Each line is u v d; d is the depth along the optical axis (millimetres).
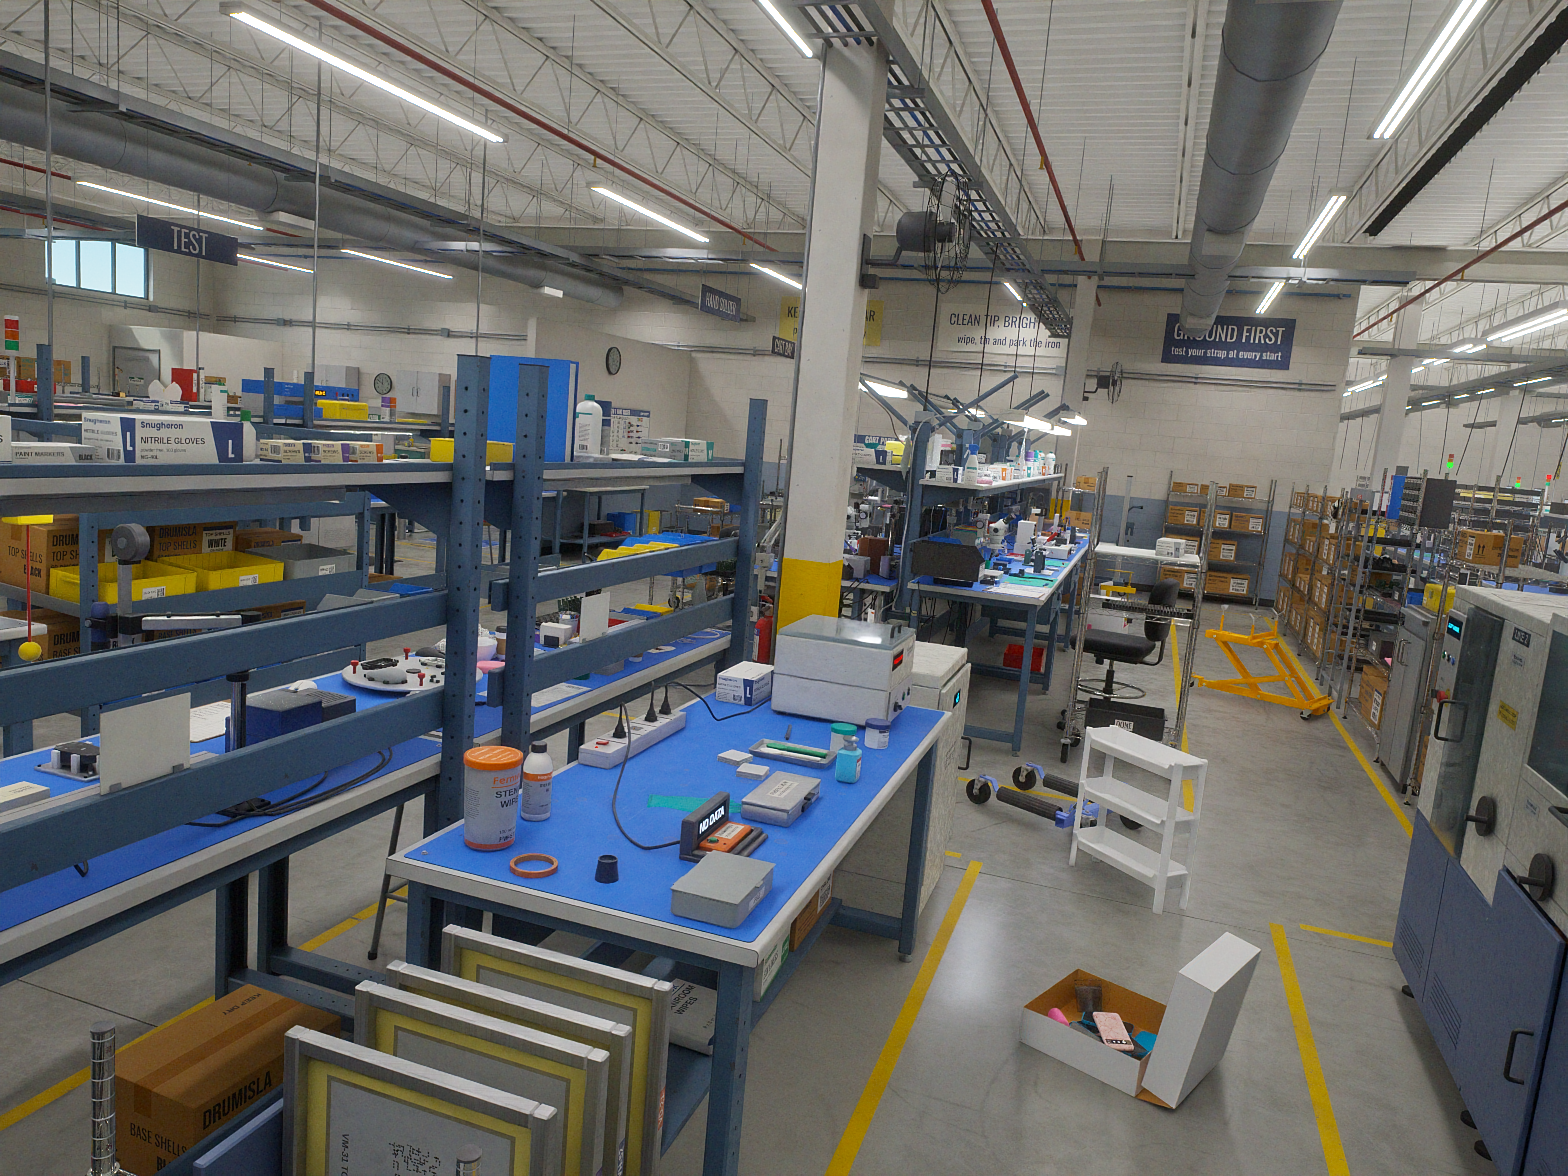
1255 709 7795
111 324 16966
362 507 4911
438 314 17225
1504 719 2935
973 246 12185
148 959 3209
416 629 2410
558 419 2972
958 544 6090
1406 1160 2768
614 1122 1574
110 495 1816
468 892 1995
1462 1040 2922
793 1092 2833
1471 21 4399
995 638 9770
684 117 10294
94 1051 1277
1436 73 4988
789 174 12255
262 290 18322
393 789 2404
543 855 2091
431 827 2632
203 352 16835
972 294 14444
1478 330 19755
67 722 5284
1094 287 11719
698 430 15964
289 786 2301
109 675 1699
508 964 1804
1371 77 7734
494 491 2741
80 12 8753
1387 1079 3134
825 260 4229
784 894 2036
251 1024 2503
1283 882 4565
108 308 16884
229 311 18603
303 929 3465
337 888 3770
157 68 10274
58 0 8550
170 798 1839
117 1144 2304
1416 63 4890
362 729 2281
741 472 4174
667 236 13389
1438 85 7661
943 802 3896
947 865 4439
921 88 4464
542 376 2652
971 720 6800
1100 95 8689
